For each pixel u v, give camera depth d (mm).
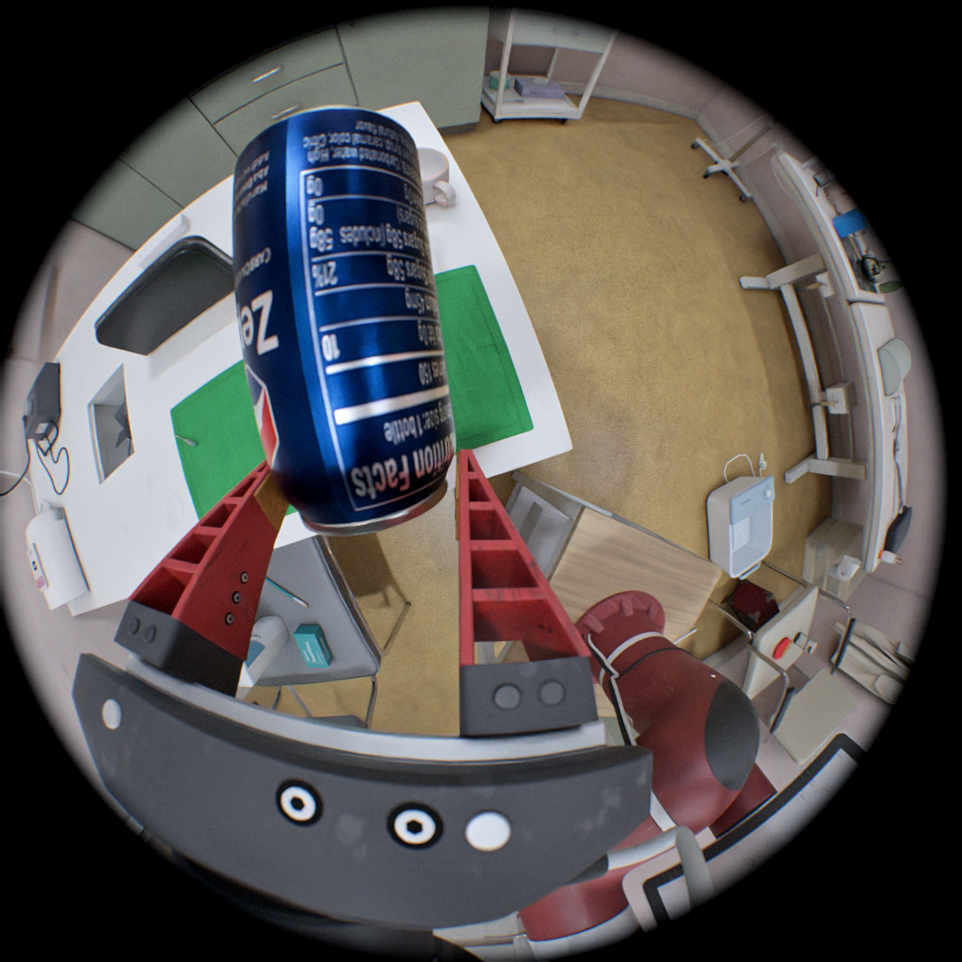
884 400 427
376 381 64
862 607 732
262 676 665
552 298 979
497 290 271
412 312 65
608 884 101
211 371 268
